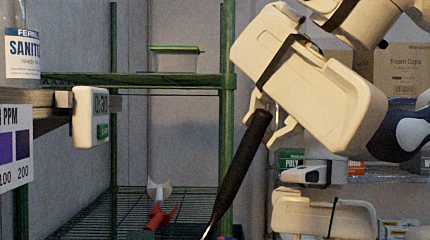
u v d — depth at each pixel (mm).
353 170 2513
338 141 447
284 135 506
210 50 2899
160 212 1336
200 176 2947
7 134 374
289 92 496
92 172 1615
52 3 1203
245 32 553
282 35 516
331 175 869
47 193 1182
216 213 555
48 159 1187
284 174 889
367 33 453
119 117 2059
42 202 1149
